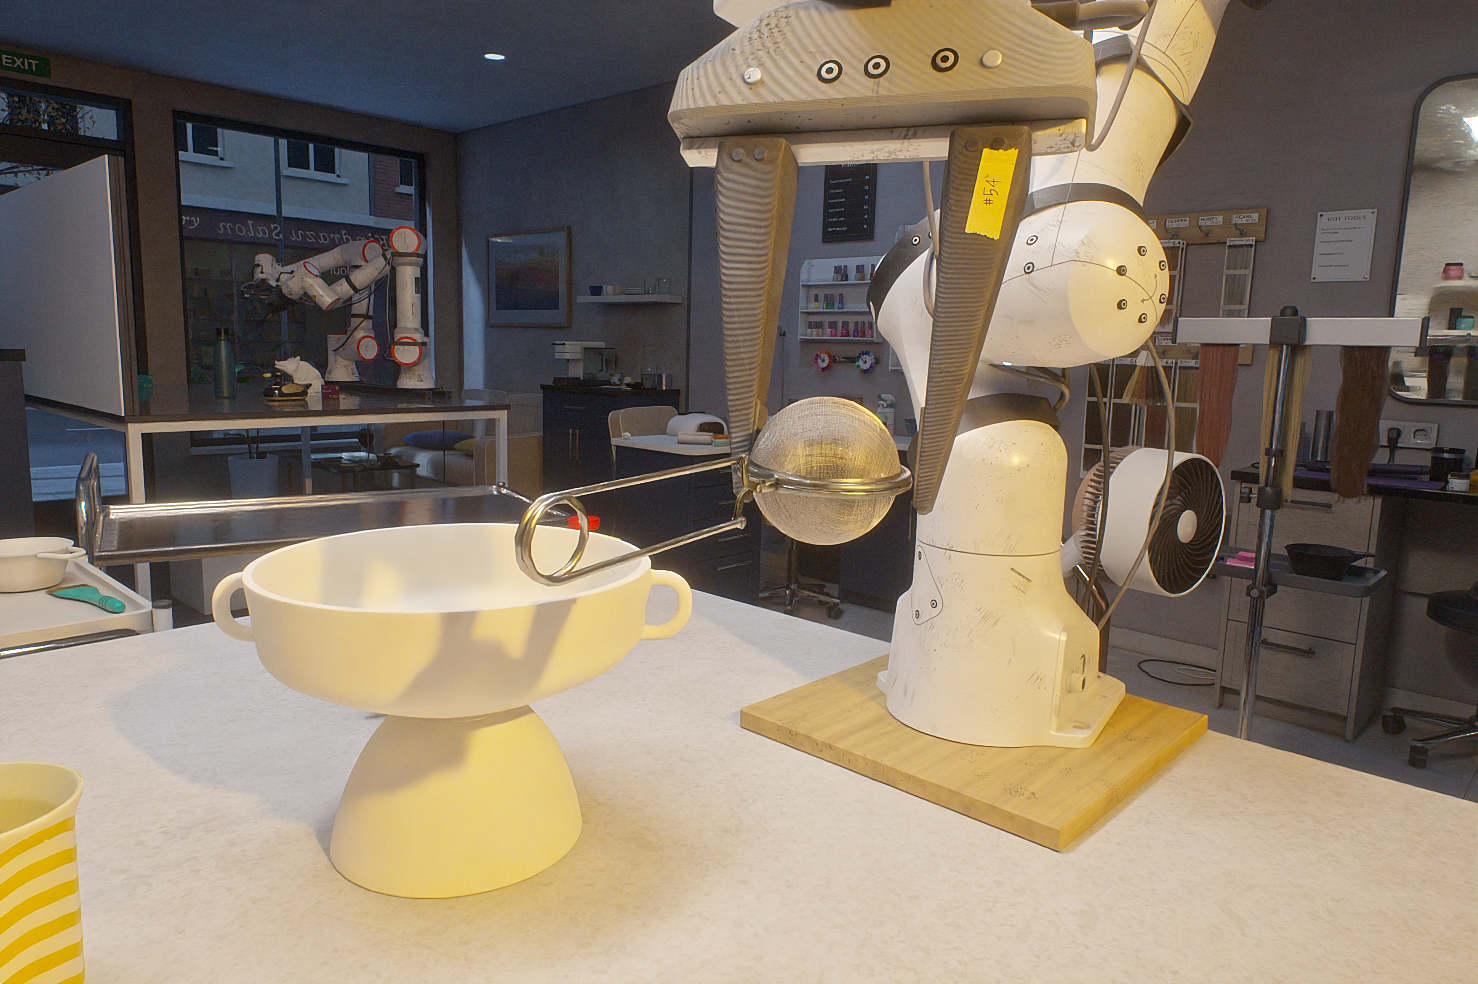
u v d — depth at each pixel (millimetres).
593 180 5833
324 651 474
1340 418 1952
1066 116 294
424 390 4047
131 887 531
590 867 564
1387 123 3108
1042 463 701
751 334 307
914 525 4088
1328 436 3181
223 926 499
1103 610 1900
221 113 5711
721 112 318
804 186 4742
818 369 4781
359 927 501
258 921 504
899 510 4134
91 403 2959
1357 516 2881
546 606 487
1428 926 528
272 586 570
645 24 4372
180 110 5621
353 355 4349
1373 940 513
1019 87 287
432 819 531
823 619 4144
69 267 2994
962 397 285
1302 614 3005
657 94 5391
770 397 5013
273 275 3992
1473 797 2606
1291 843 614
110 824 598
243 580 515
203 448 5839
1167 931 516
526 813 553
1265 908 541
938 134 306
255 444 6121
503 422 3695
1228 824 637
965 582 715
